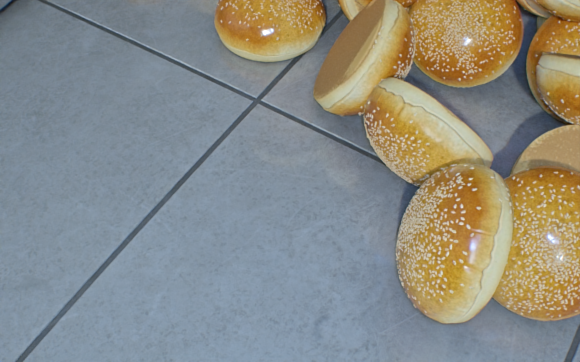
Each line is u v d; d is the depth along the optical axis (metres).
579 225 0.415
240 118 0.584
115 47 0.639
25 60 0.629
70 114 0.585
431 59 0.581
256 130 0.573
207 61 0.626
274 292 0.479
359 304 0.474
